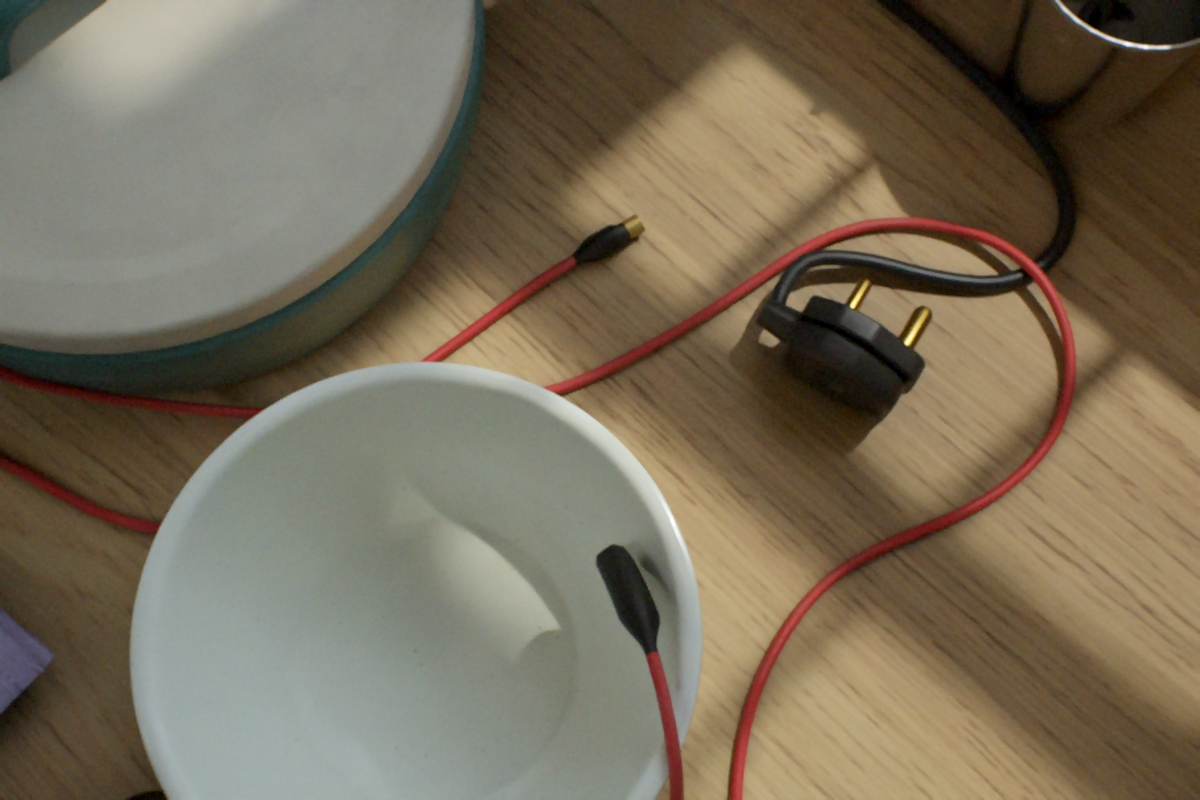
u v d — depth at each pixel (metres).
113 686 0.552
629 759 0.489
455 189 0.603
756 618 0.563
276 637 0.533
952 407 0.585
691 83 0.617
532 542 0.545
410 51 0.518
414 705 0.541
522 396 0.498
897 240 0.601
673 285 0.595
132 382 0.532
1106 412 0.585
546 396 0.497
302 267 0.502
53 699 0.551
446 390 0.503
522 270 0.595
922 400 0.585
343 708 0.537
